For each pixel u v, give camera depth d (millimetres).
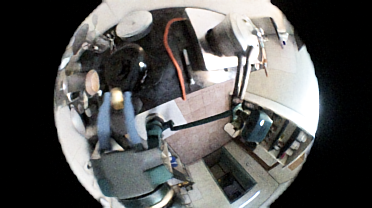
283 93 534
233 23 111
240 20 100
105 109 65
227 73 476
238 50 189
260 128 124
